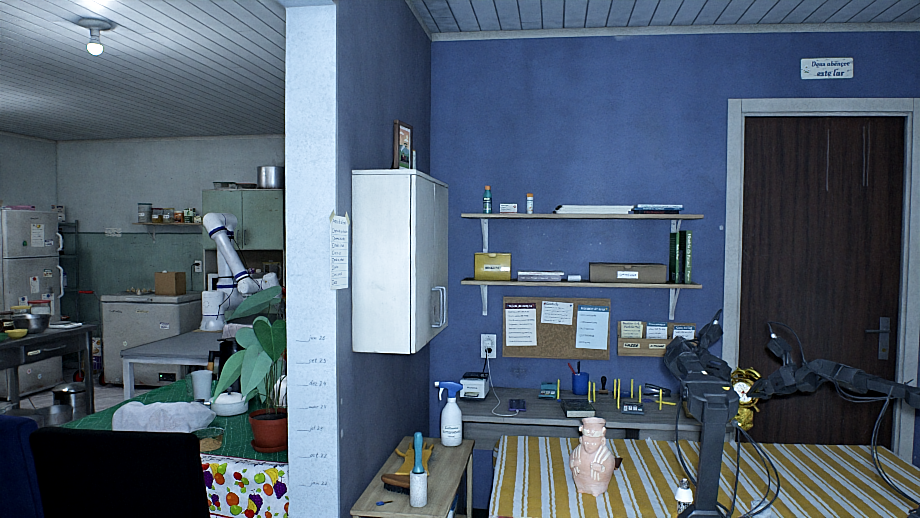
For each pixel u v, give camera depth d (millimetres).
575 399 2706
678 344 1487
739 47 2847
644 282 2758
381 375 2240
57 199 6573
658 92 2906
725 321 2903
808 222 2865
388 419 2343
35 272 5485
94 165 6493
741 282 2919
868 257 2835
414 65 2693
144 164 6412
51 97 4436
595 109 2949
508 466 2101
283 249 5831
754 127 2878
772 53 2828
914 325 2787
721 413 1202
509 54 2992
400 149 1993
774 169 2875
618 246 2965
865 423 2870
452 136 3048
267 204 5815
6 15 2718
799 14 2691
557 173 2987
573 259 2996
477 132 3030
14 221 5256
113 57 3429
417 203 1880
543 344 3015
